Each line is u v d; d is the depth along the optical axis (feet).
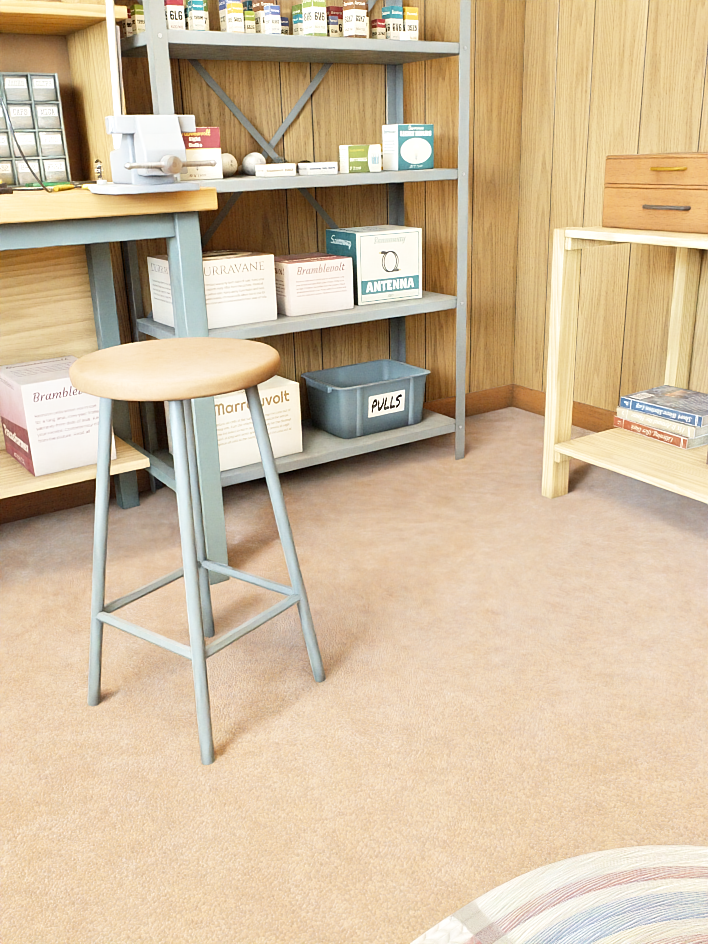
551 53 9.396
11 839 4.272
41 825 4.353
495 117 9.730
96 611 5.072
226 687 5.432
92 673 5.203
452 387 10.442
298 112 8.455
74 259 7.450
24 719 5.179
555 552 7.079
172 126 5.004
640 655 5.638
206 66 7.863
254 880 3.992
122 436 7.966
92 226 5.540
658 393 8.320
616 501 8.040
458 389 8.953
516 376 10.889
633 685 5.333
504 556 7.029
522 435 9.913
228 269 7.456
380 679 5.458
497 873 3.980
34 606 6.469
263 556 7.156
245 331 7.495
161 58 6.509
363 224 9.180
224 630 6.062
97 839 4.247
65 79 7.184
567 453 7.831
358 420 8.625
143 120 4.918
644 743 4.822
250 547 7.326
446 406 10.418
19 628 6.174
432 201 9.574
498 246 10.246
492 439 9.820
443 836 4.209
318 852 4.138
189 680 5.499
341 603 6.371
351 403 8.520
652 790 4.473
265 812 4.397
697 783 4.503
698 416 7.631
